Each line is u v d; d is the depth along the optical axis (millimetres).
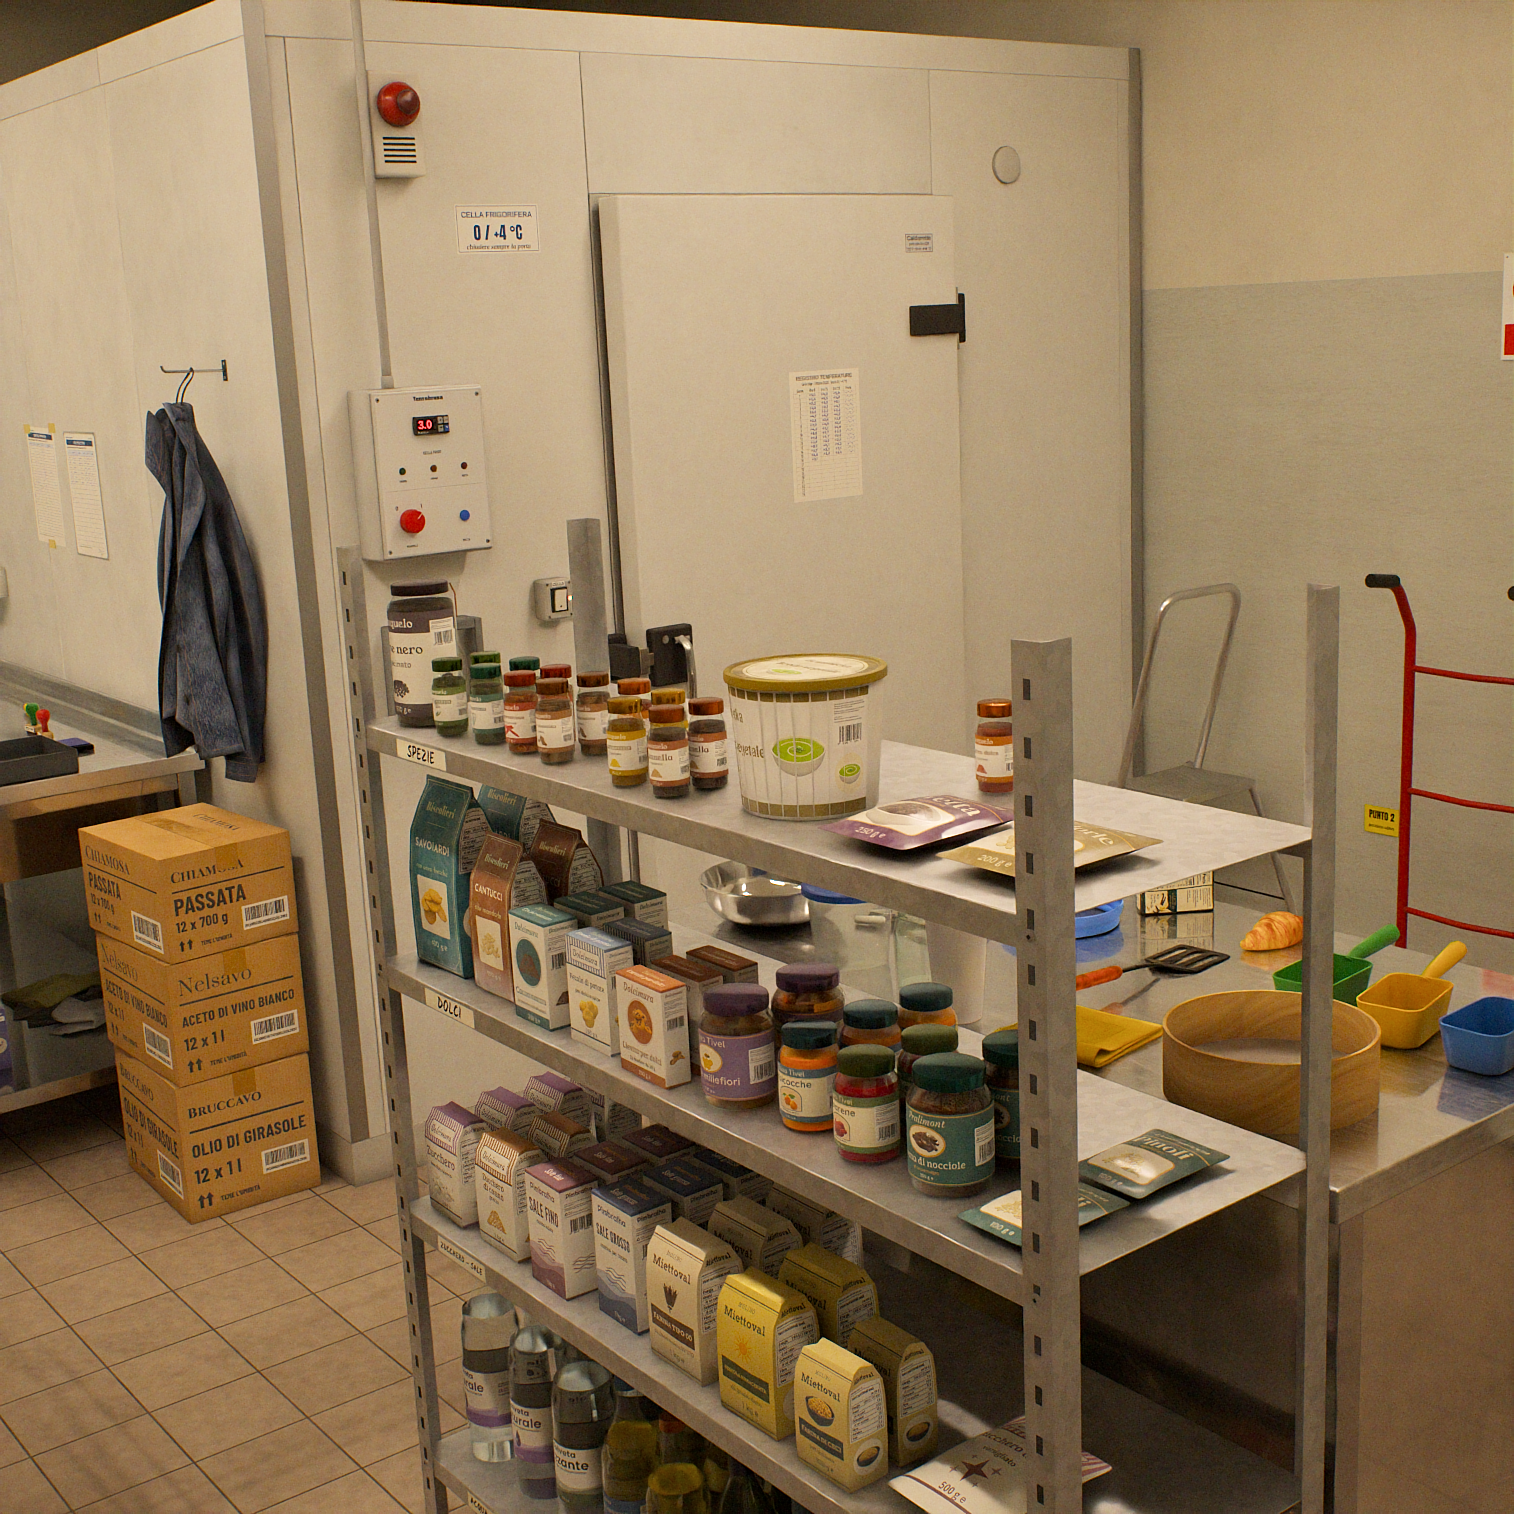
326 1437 3238
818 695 1993
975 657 5098
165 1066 4028
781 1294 2181
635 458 4253
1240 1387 2177
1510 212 4424
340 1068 4152
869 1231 2675
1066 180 5056
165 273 4179
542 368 4186
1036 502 5155
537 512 4229
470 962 2643
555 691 2330
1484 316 4517
